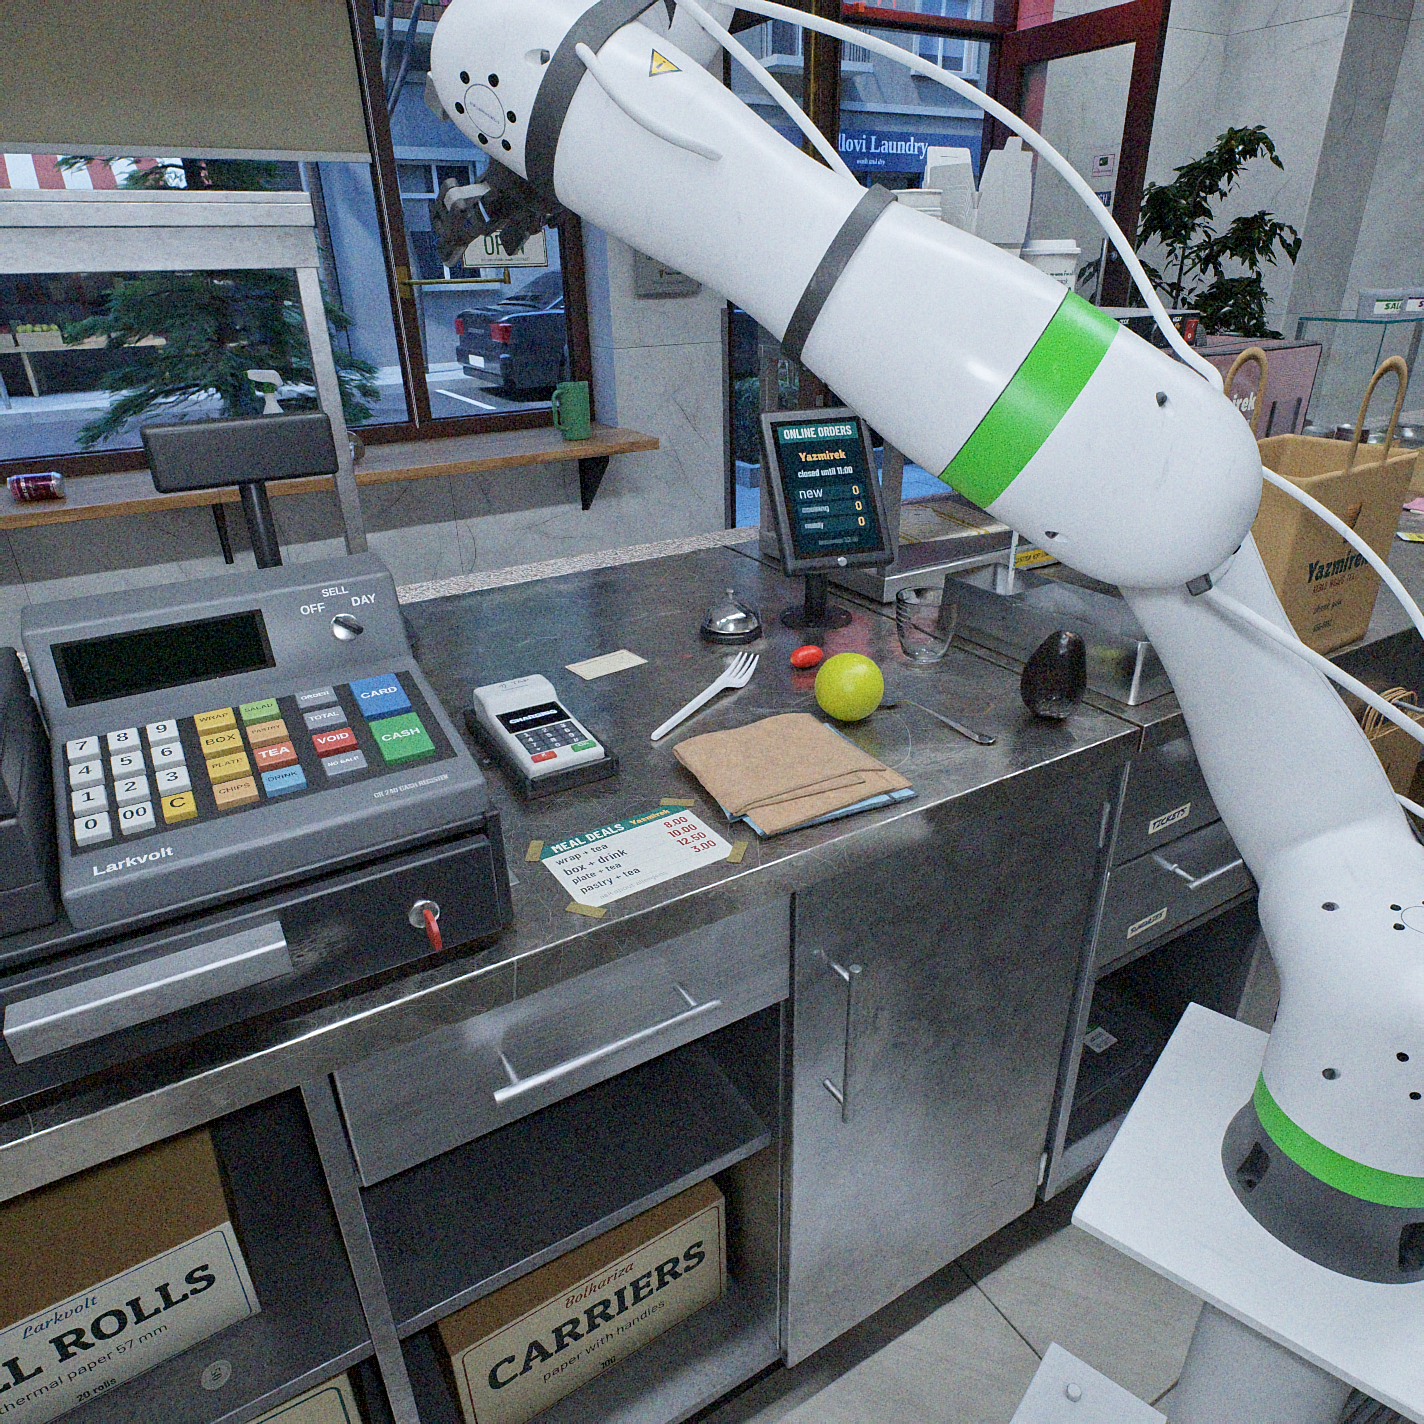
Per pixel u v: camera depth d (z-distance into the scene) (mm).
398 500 3064
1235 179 4258
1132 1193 742
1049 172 3921
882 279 517
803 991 945
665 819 892
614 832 873
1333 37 3814
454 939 708
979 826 995
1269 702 733
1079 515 534
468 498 3178
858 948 965
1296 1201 693
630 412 3362
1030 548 1537
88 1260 803
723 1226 1214
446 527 3175
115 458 2794
